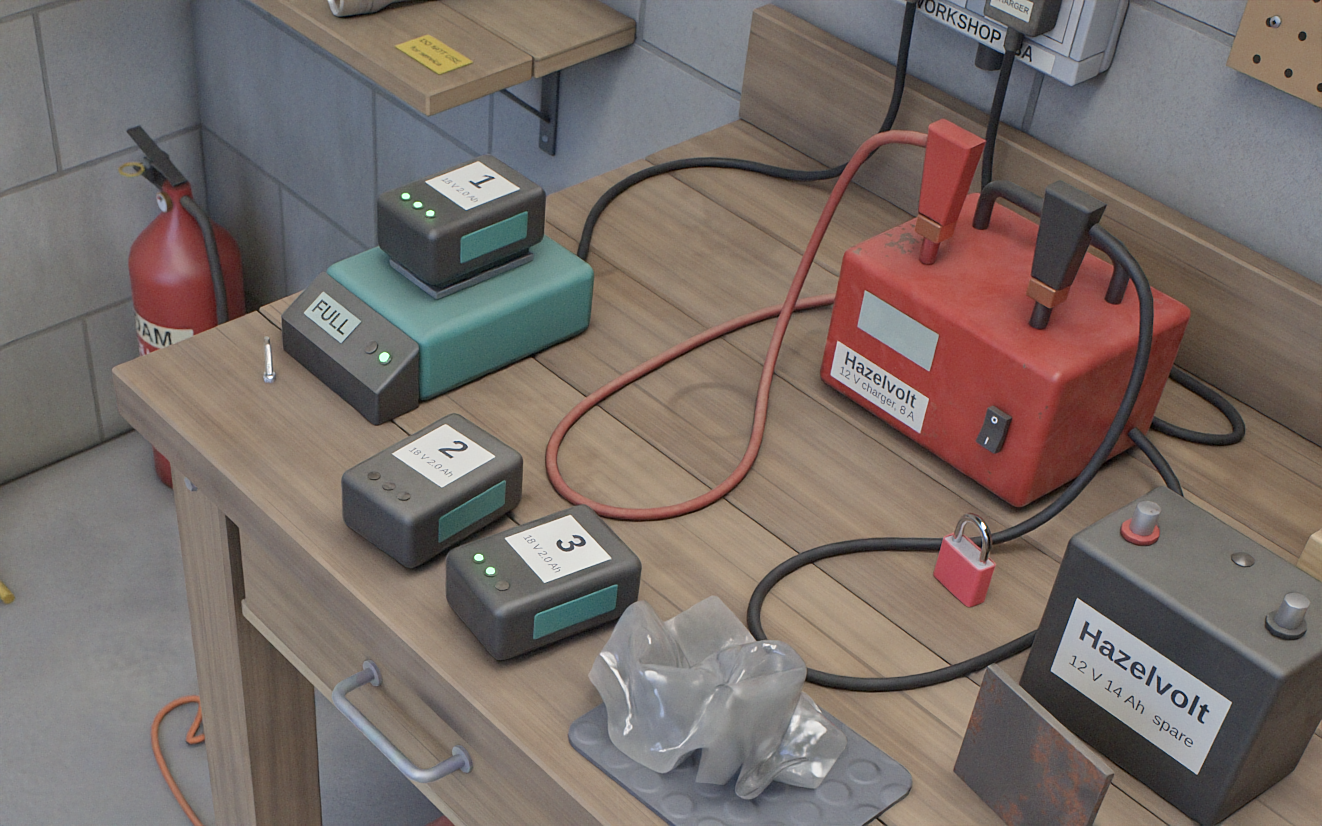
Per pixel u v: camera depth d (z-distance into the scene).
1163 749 1.078
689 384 1.386
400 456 1.239
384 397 1.336
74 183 2.503
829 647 1.191
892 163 1.535
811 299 1.441
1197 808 1.078
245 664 1.570
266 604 1.462
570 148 1.919
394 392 1.339
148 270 2.455
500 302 1.356
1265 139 1.283
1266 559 1.048
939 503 1.289
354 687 1.340
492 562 1.165
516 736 1.139
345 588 1.239
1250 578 1.037
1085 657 1.095
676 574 1.240
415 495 1.211
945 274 1.267
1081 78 1.340
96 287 2.632
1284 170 1.282
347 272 1.383
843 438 1.340
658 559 1.250
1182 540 1.060
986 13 1.340
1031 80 1.418
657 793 1.100
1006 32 1.343
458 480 1.222
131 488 2.743
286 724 1.656
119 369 1.405
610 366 1.402
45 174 2.467
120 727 2.407
